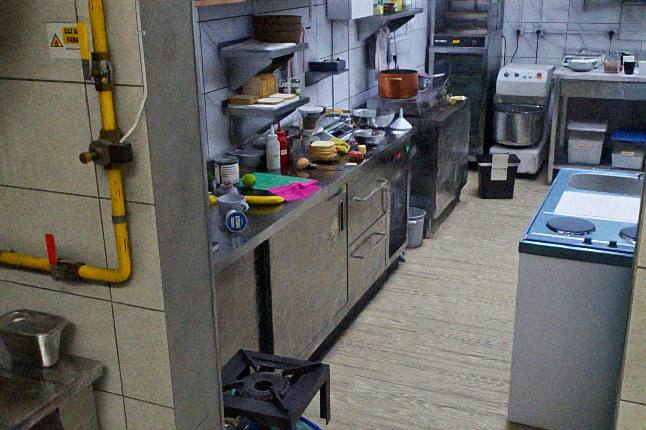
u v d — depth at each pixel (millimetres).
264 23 3437
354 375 3318
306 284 3092
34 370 1689
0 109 1665
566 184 3370
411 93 4755
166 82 1558
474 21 6587
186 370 1760
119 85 1518
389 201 4003
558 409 2860
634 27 6138
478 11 6458
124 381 1774
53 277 1638
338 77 4579
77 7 1497
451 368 3360
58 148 1632
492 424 2951
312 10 4097
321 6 4228
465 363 3400
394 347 3552
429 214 4851
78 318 1771
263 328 2843
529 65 6406
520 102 6122
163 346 1689
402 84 4715
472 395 3150
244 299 2673
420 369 3357
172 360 1700
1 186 1738
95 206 1641
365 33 4783
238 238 2534
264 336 2859
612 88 5631
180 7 1573
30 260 1710
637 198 3162
